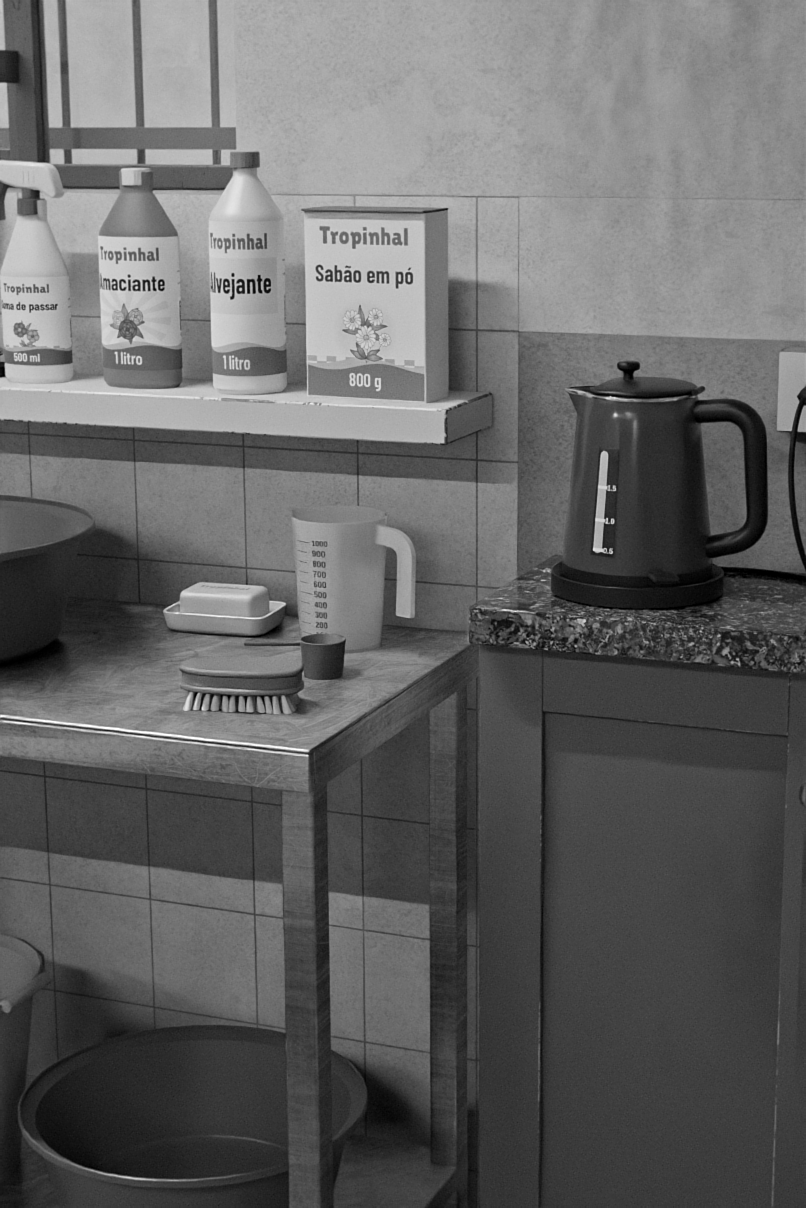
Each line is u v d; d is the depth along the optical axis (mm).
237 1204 2357
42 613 2418
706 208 2356
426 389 2400
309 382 2461
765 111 2310
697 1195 2322
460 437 2405
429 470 2543
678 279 2384
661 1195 2339
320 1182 2231
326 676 2338
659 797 2241
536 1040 2346
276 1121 2660
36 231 2565
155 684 2327
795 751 2167
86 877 2850
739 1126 2287
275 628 2569
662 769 2233
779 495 2393
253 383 2476
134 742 2160
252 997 2793
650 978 2288
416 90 2450
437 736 2516
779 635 2116
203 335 2616
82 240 2650
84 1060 2625
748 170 2330
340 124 2493
